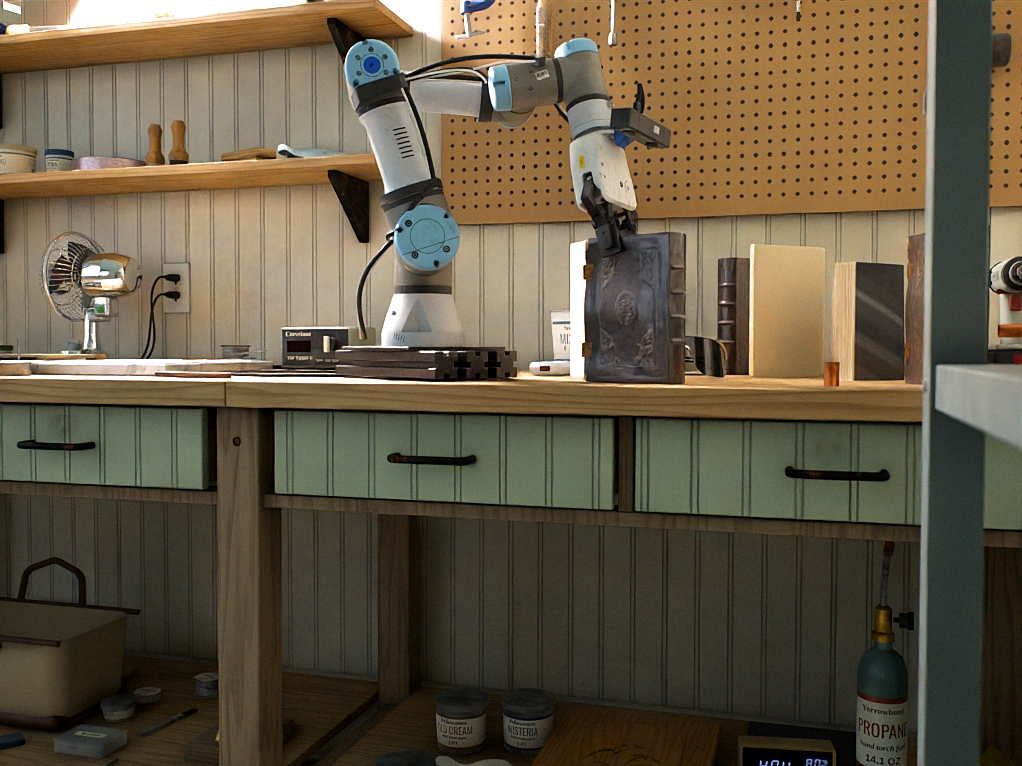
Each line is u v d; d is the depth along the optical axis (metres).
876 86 1.830
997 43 1.703
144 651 2.339
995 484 1.175
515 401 1.310
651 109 1.947
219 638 1.481
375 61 1.360
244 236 2.232
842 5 1.842
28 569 2.101
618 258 1.361
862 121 1.838
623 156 1.422
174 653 2.316
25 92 2.388
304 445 1.430
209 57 2.244
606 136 1.387
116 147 2.320
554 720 1.893
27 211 2.396
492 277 2.071
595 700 2.028
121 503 2.345
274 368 2.106
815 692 1.913
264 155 2.066
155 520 2.320
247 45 2.167
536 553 2.062
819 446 1.230
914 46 1.809
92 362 1.667
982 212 0.653
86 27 2.098
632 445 1.313
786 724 1.914
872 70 1.831
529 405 1.305
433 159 2.100
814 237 1.889
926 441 0.676
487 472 1.353
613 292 1.366
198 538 2.289
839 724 1.902
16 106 2.396
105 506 2.358
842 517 1.225
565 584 2.046
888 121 1.826
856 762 1.578
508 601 2.082
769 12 1.879
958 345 0.660
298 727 1.856
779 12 1.874
